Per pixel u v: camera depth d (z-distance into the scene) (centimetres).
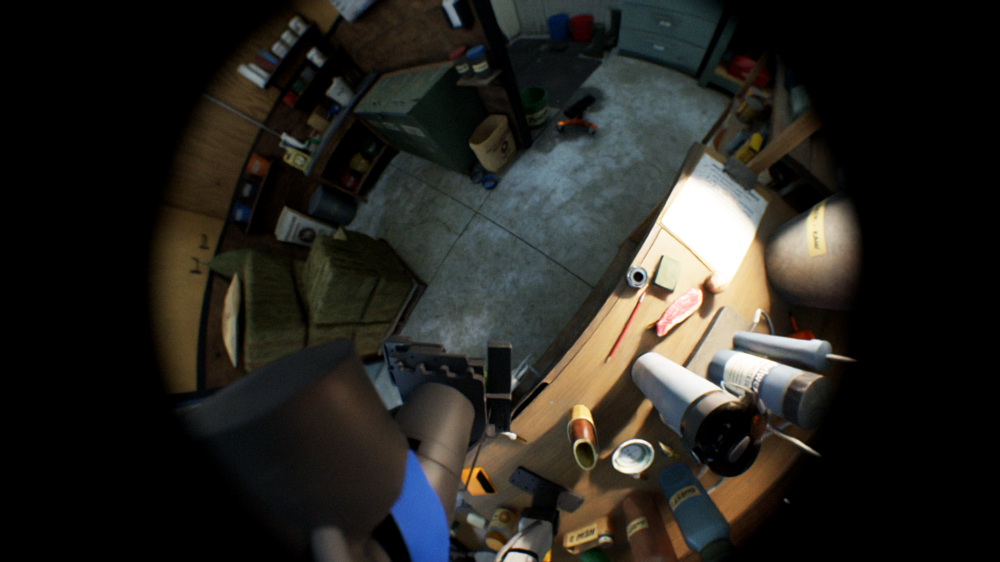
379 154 192.3
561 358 38.1
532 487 34.2
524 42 169.5
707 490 20.6
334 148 142.7
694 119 97.5
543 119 135.1
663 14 62.9
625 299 35.2
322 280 89.1
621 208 115.5
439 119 102.7
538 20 146.7
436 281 157.4
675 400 16.5
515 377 48.9
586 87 133.3
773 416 18.2
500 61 72.6
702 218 30.2
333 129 129.5
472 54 64.0
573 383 36.4
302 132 133.1
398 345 14.0
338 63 111.7
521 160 145.2
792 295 18.2
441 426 9.1
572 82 137.8
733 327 24.4
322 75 109.4
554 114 140.1
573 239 124.6
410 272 160.9
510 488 36.7
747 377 16.2
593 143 126.4
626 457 29.1
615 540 24.8
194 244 64.2
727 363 21.1
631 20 82.9
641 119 114.0
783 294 20.3
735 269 26.7
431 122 100.3
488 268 142.8
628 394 32.3
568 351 37.7
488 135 135.2
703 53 70.3
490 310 138.3
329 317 94.9
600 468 31.1
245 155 96.3
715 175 29.2
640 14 73.6
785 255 18.4
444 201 166.2
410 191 185.6
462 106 107.1
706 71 78.5
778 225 22.6
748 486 14.0
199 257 65.1
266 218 148.4
